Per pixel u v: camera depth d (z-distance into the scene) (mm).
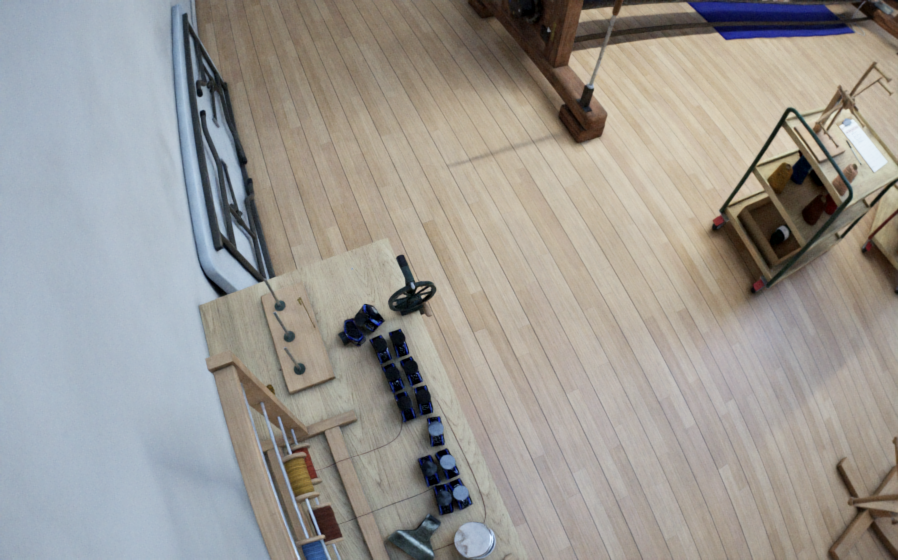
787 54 3521
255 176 2777
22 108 595
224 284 1801
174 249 1426
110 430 673
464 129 2922
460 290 2484
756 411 2202
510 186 2749
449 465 1250
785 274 2341
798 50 3585
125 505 616
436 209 2681
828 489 1981
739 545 1912
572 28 2619
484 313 2434
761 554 1876
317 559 849
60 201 719
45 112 691
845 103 1590
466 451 1329
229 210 2034
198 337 1386
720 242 2618
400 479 1296
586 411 2230
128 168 1168
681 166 2843
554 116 2981
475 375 2305
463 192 2728
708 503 2020
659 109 3046
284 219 2653
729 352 2341
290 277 1545
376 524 1228
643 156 2864
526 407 2241
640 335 2385
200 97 2332
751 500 2007
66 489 476
